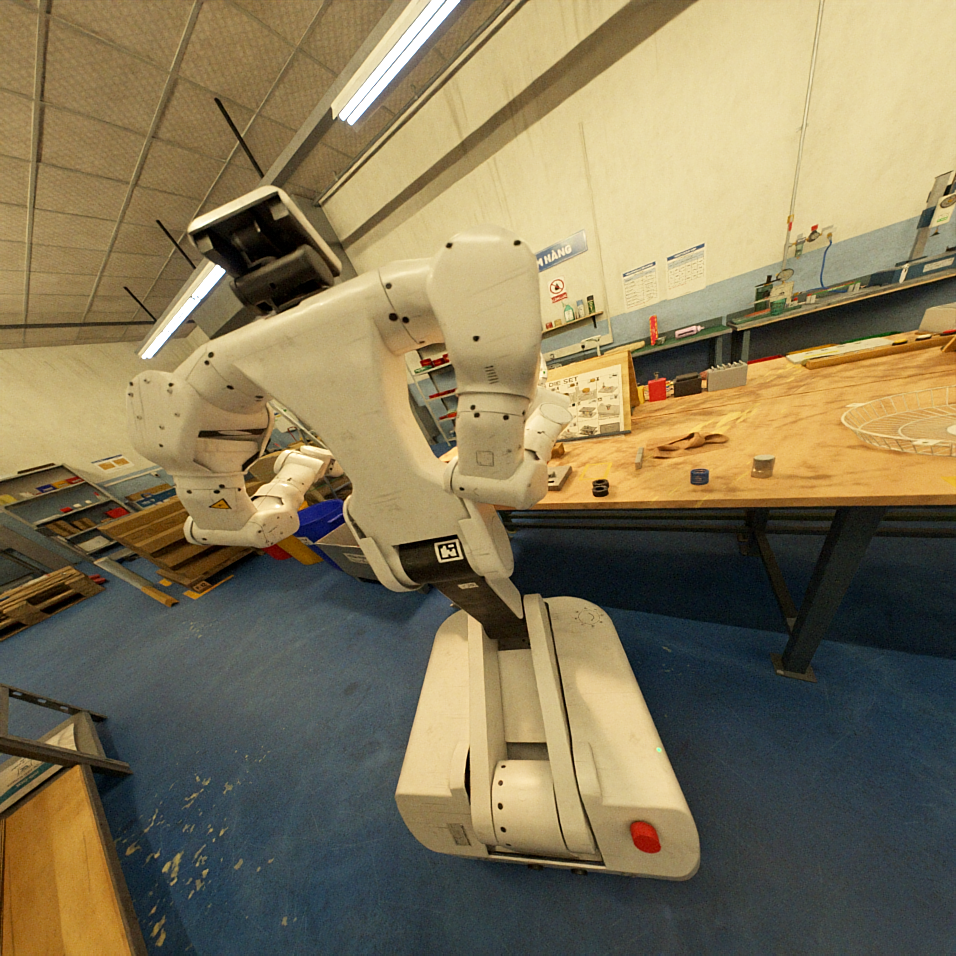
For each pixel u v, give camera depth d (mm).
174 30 1785
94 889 704
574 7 2095
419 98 2673
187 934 721
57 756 1017
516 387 328
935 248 2195
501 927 604
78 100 1964
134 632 2201
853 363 996
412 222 3333
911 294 2375
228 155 2656
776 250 2484
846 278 2444
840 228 2293
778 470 575
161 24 1744
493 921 613
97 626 2484
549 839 490
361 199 3370
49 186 2439
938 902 503
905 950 477
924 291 2342
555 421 579
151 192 2771
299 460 746
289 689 1308
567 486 774
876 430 602
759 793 665
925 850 548
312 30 1983
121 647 2057
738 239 2522
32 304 3781
